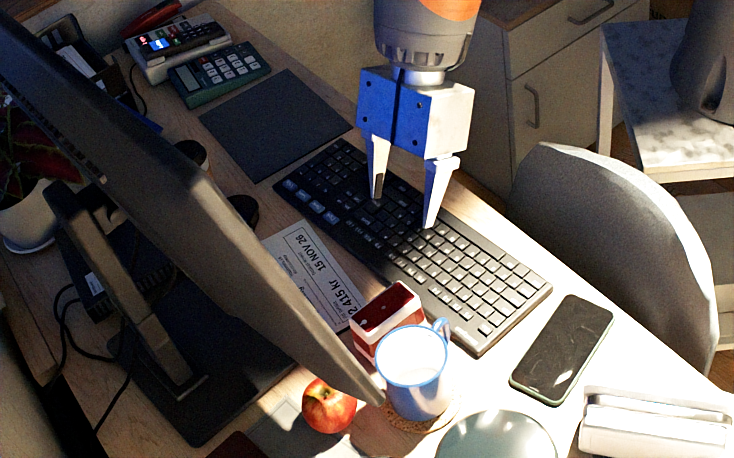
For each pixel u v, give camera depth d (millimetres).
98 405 1024
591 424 790
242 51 1462
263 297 634
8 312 1161
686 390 762
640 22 1363
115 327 1107
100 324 1115
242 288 628
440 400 904
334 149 1244
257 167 1270
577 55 1857
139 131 545
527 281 1021
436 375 861
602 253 1116
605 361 943
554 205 1158
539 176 1149
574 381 924
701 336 931
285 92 1384
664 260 992
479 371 967
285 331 690
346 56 2041
